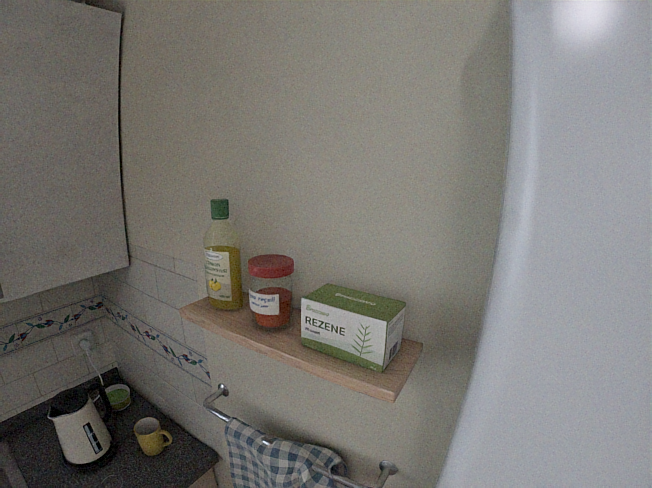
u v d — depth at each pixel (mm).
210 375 774
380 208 454
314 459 556
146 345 941
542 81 102
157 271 796
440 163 399
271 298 466
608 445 109
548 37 96
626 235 96
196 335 762
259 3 479
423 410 484
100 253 773
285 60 479
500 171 363
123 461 773
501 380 133
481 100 355
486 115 356
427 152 404
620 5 79
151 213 757
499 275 132
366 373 389
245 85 529
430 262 433
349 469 600
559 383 119
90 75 657
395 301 426
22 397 813
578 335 112
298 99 483
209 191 626
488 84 346
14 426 771
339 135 462
